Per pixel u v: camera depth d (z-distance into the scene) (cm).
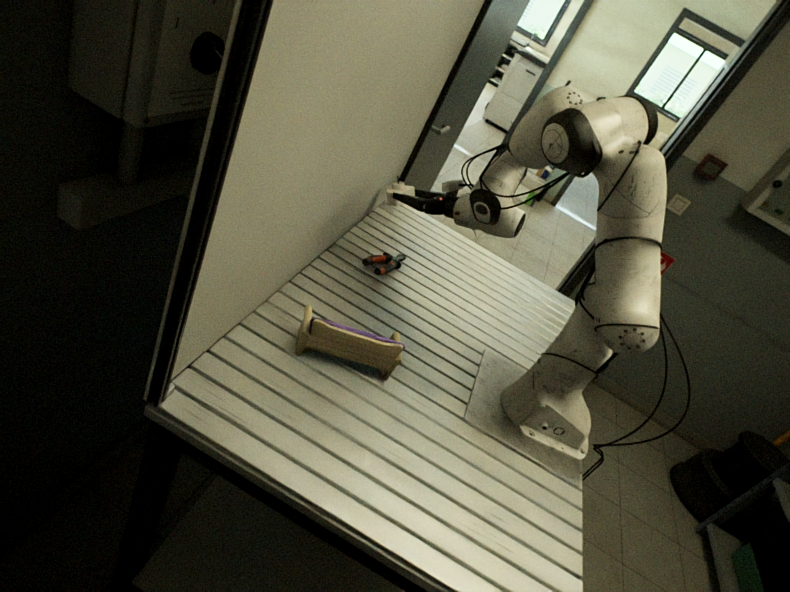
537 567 85.9
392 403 101.0
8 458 103.4
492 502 92.5
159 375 75.2
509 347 136.8
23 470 110.9
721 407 286.0
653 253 88.5
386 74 99.2
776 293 252.0
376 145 122.4
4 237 72.6
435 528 83.1
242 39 49.0
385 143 129.8
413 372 111.9
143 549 104.0
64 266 87.0
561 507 99.0
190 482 156.1
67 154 74.4
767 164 230.9
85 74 66.0
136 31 60.8
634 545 217.1
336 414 92.6
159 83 65.9
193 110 75.1
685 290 266.1
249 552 124.8
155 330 129.6
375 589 131.1
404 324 123.4
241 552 124.0
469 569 81.0
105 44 63.0
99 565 129.7
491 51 217.6
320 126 82.3
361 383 101.5
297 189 88.6
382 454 90.1
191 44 67.1
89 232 87.8
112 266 98.9
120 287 105.3
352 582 130.0
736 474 241.5
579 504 101.8
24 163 68.9
